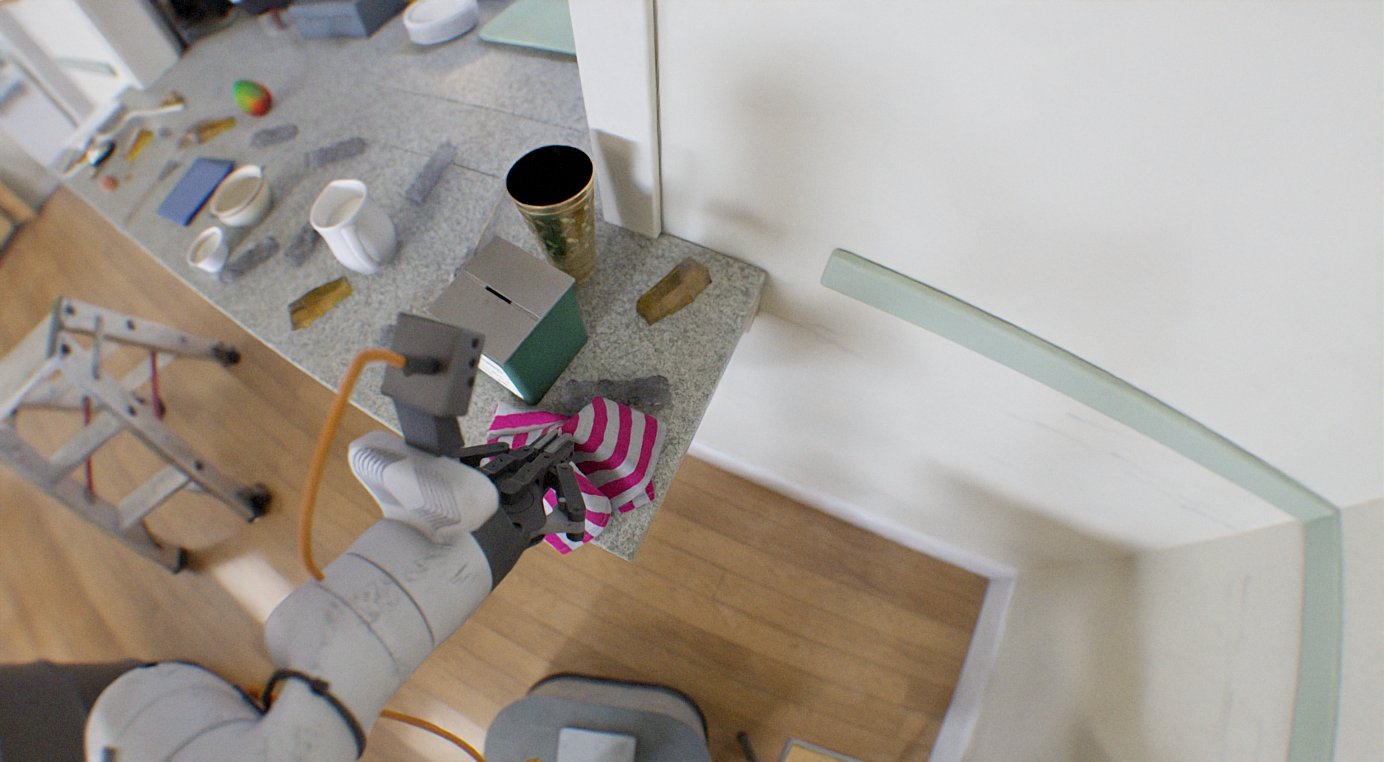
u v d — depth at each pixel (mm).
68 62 985
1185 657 534
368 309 579
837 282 534
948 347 562
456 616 234
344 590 193
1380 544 293
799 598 1259
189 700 122
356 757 164
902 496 1042
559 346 502
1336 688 275
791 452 1103
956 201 392
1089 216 331
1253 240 251
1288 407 330
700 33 364
